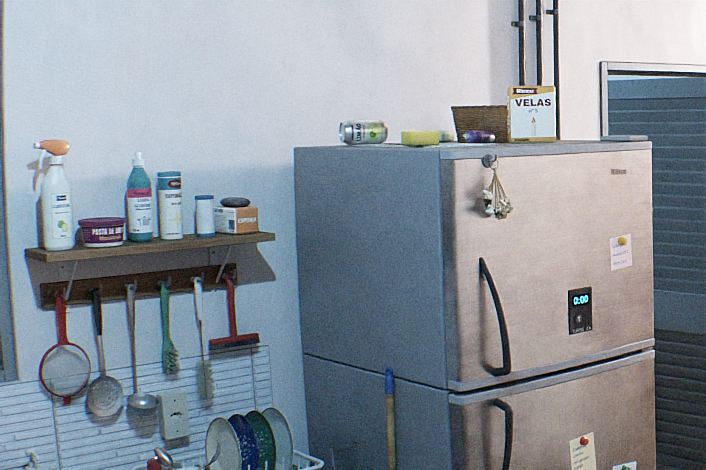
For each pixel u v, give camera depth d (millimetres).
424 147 2763
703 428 5085
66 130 2594
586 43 4018
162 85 2799
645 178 3094
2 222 2485
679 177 5089
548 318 2812
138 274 2739
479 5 3635
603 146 2952
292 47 3106
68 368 2598
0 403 2447
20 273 2502
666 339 5189
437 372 2663
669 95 5083
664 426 5206
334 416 2963
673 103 5088
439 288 2640
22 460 2485
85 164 2636
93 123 2650
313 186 2962
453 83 3562
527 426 2764
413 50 3437
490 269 2671
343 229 2880
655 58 4305
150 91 2772
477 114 3075
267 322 3059
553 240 2820
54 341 2570
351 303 2876
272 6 3049
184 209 2858
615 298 3003
